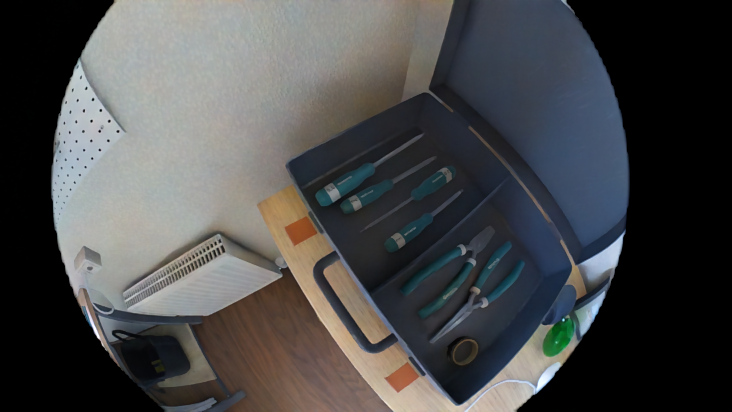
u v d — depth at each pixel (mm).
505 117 294
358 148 389
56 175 129
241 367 910
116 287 466
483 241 311
